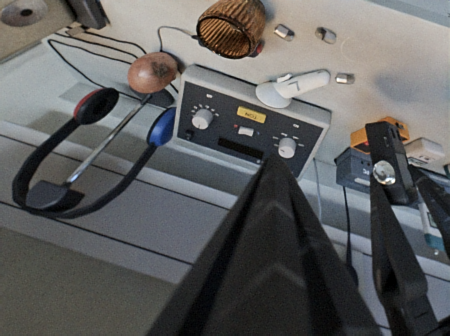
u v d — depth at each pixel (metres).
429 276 0.416
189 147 0.424
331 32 0.266
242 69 0.363
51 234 0.341
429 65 0.267
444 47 0.245
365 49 0.273
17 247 0.354
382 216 0.166
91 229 0.355
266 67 0.344
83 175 0.403
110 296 0.341
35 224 0.344
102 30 0.377
